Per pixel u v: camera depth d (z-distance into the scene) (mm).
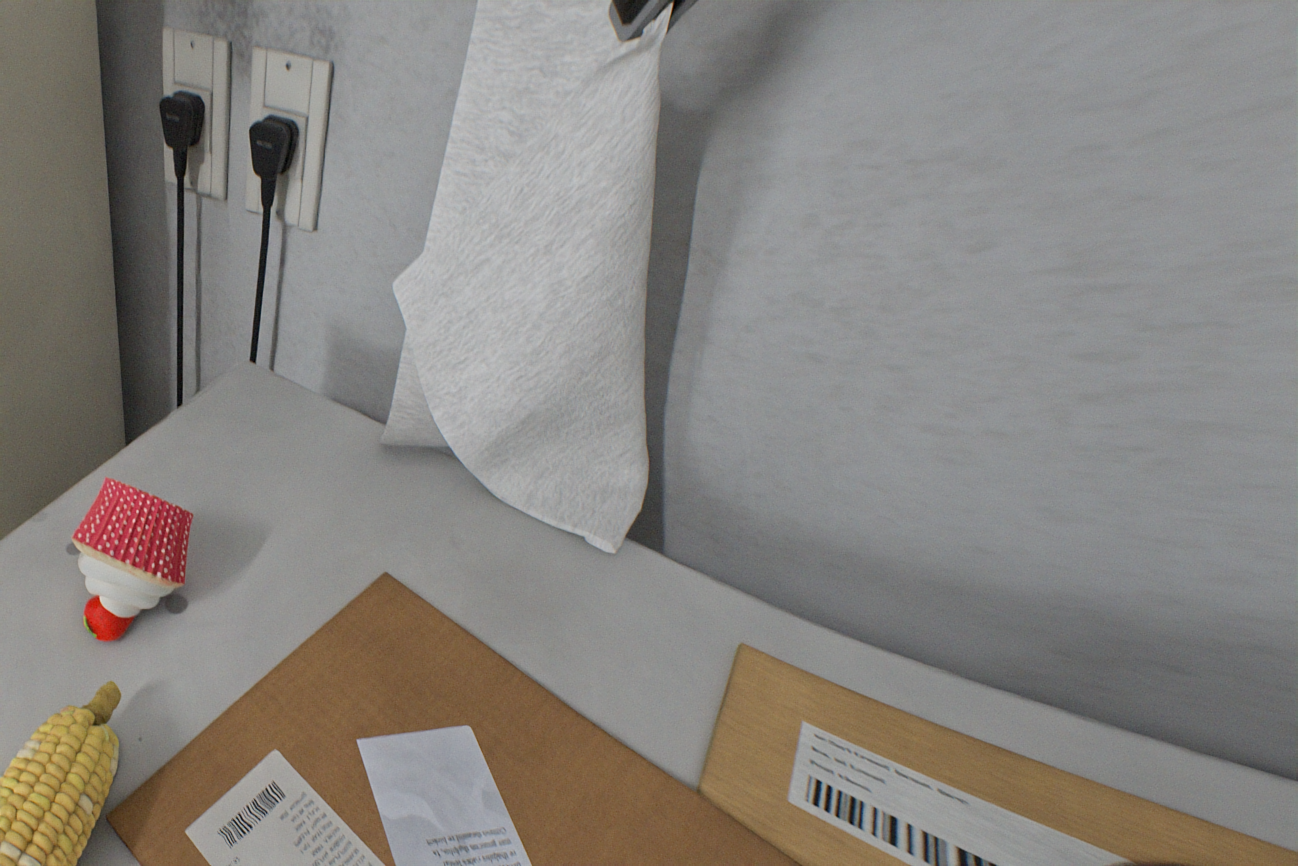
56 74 624
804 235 441
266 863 332
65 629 428
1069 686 488
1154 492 437
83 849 341
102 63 721
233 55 623
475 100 428
